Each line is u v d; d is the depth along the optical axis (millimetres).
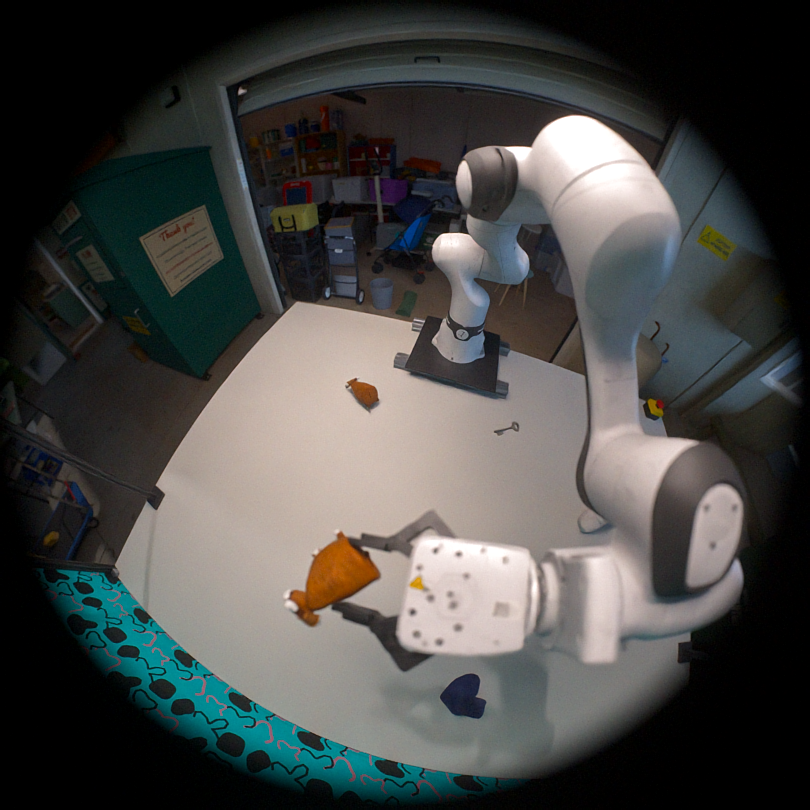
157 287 1164
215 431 659
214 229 1432
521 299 2777
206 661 290
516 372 835
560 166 124
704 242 670
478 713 260
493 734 234
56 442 1306
